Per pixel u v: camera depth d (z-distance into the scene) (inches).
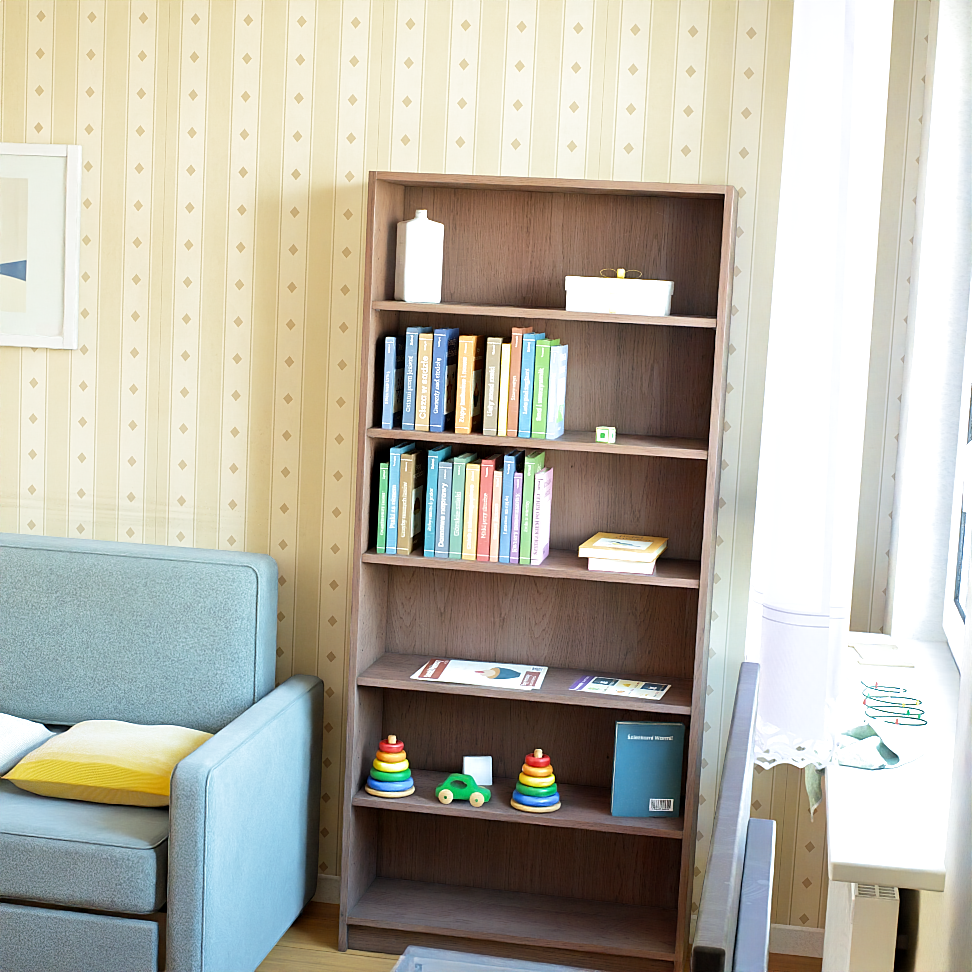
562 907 165.79
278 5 164.09
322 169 165.19
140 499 172.27
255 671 161.41
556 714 166.51
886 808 100.47
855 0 84.81
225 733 145.91
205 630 161.38
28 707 165.38
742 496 161.86
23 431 173.61
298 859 162.66
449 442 165.24
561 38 159.85
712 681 164.38
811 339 87.03
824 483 87.61
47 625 164.09
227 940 142.15
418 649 168.16
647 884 166.90
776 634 89.76
